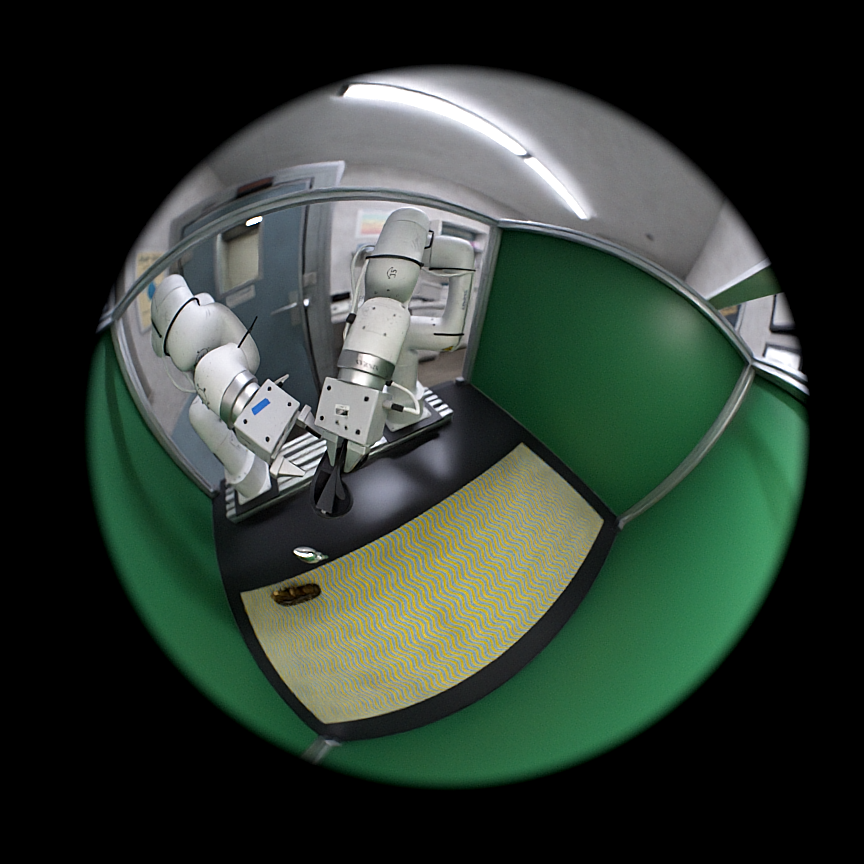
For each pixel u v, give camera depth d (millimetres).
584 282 320
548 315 454
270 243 377
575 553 378
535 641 215
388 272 194
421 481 501
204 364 93
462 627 250
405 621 253
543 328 487
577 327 403
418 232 196
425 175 879
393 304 211
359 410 221
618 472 431
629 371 330
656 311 199
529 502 487
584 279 315
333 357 1186
